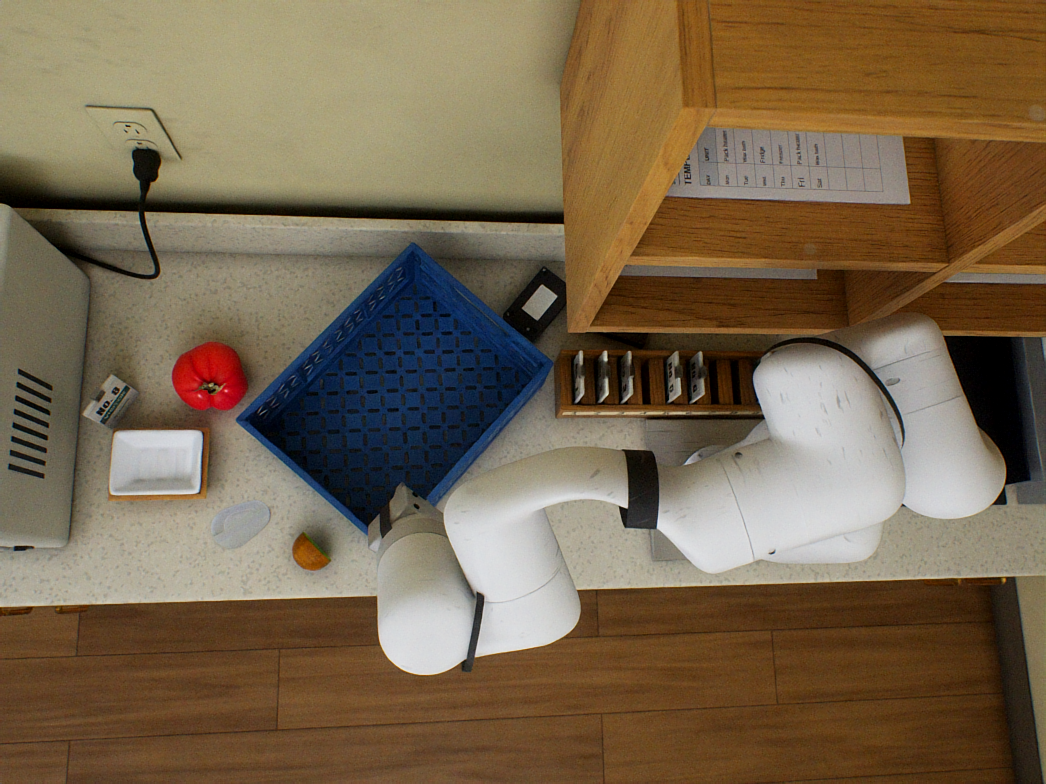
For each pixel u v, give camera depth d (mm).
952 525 1311
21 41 826
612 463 615
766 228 701
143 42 833
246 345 1221
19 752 1868
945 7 500
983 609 2238
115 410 1145
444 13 804
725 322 875
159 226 1147
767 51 477
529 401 1261
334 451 1208
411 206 1207
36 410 1035
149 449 1152
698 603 2139
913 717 2153
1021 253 729
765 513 602
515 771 1999
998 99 492
